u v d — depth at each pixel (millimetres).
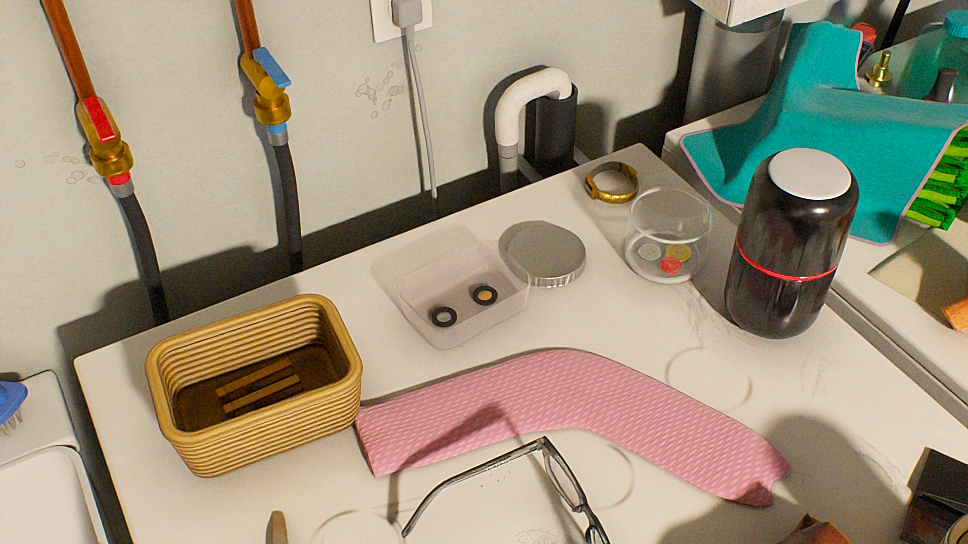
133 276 1046
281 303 863
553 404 858
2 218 923
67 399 1109
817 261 827
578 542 770
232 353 870
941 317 939
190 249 1062
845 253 1005
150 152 960
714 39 1178
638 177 1100
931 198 1012
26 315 1007
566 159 1190
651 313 948
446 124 1139
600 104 1255
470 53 1089
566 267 976
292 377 865
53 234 963
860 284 972
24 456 980
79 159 925
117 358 916
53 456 988
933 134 963
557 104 1125
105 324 1068
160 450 839
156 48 894
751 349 913
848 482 806
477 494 803
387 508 795
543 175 1208
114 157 872
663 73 1280
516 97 1099
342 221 1152
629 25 1190
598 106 1255
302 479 816
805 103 1046
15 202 920
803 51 1082
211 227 1058
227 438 776
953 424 847
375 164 1122
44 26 829
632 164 1117
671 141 1157
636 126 1320
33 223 944
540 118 1152
